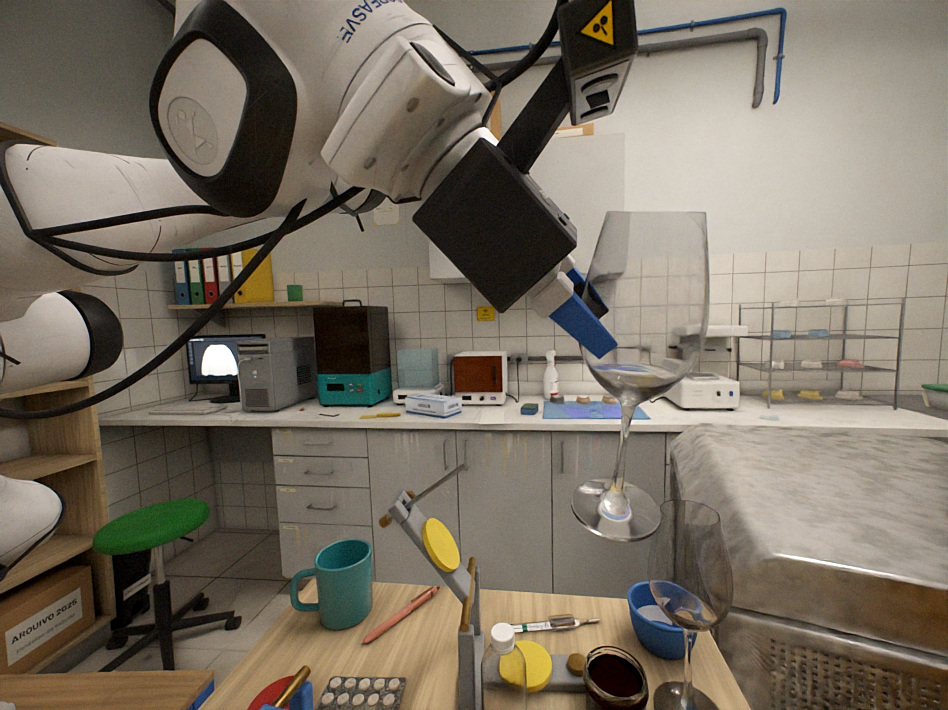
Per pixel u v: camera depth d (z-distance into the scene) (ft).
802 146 6.325
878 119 6.172
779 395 5.961
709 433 3.669
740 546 2.039
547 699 1.500
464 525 5.658
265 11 0.683
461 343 7.326
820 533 2.021
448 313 7.303
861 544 1.932
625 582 5.432
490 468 5.523
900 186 6.218
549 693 1.522
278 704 1.122
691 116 6.483
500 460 5.493
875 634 1.754
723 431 3.719
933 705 1.680
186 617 5.940
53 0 5.965
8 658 4.622
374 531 5.853
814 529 2.057
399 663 1.667
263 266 7.390
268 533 8.117
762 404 5.987
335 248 7.490
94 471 5.355
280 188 0.824
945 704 1.667
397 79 0.546
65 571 5.262
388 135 0.590
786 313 6.562
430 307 7.336
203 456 8.035
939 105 6.069
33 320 1.323
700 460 3.222
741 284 6.606
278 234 0.903
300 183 0.850
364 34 0.672
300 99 0.736
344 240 7.452
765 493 2.455
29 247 1.014
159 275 7.192
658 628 1.596
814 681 1.845
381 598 2.050
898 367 5.469
